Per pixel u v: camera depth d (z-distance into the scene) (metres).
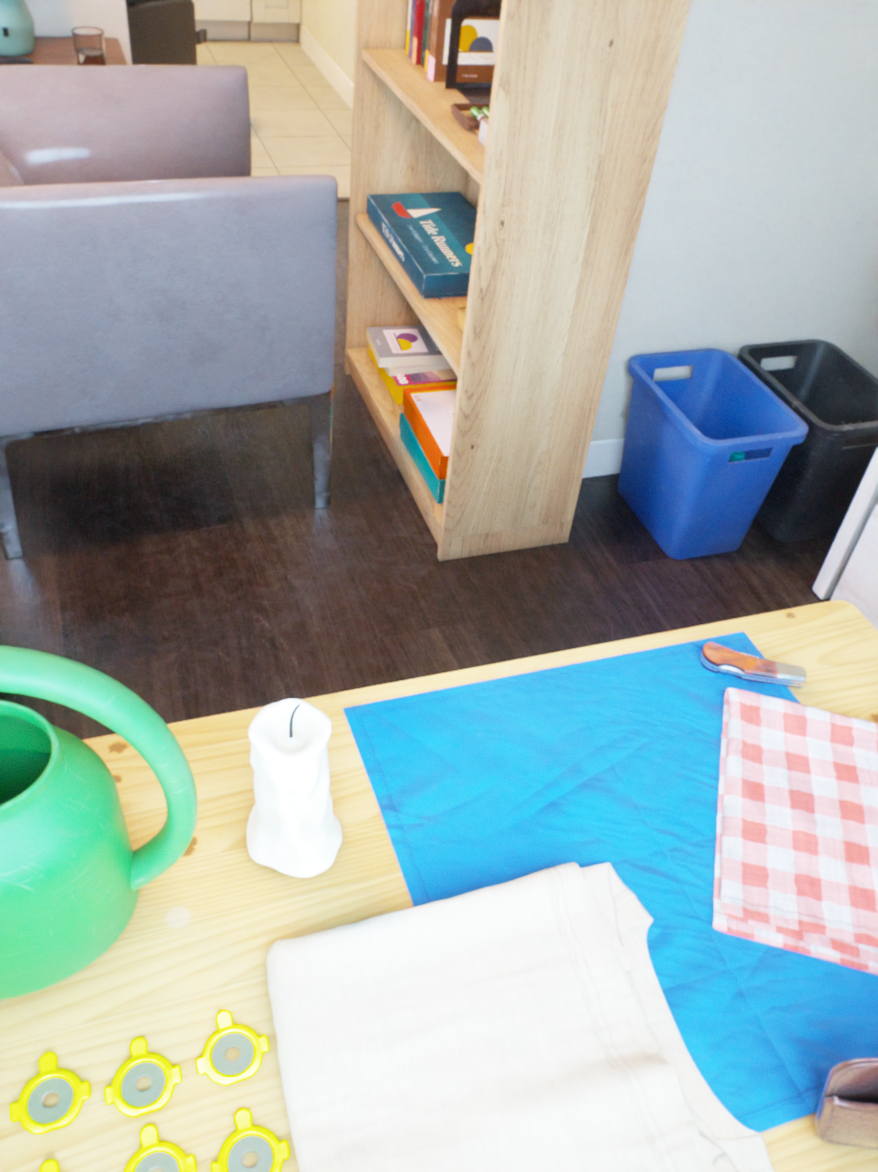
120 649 1.825
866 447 2.096
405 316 2.575
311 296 1.835
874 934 0.615
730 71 1.827
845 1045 0.565
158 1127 0.501
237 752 0.681
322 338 1.903
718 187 1.982
